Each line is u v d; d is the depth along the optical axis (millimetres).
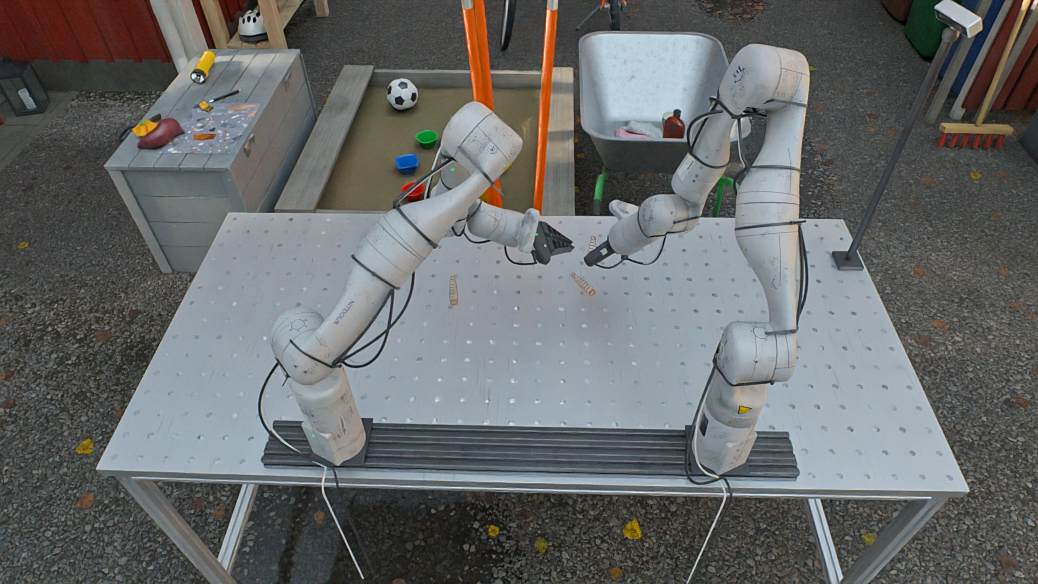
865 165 3277
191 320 1533
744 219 1009
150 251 2917
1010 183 3162
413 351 1460
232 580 1757
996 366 2406
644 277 1608
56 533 2020
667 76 2986
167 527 1480
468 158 990
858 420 1318
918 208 3036
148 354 2510
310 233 1740
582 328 1498
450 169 1114
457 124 986
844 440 1287
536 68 4008
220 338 1509
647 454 1240
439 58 4118
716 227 1731
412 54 4161
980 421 2246
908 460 1254
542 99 1681
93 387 2405
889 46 4155
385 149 3139
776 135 1021
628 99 2987
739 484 1227
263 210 2720
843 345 1451
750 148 3391
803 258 1032
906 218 2992
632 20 4454
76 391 2390
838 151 3363
